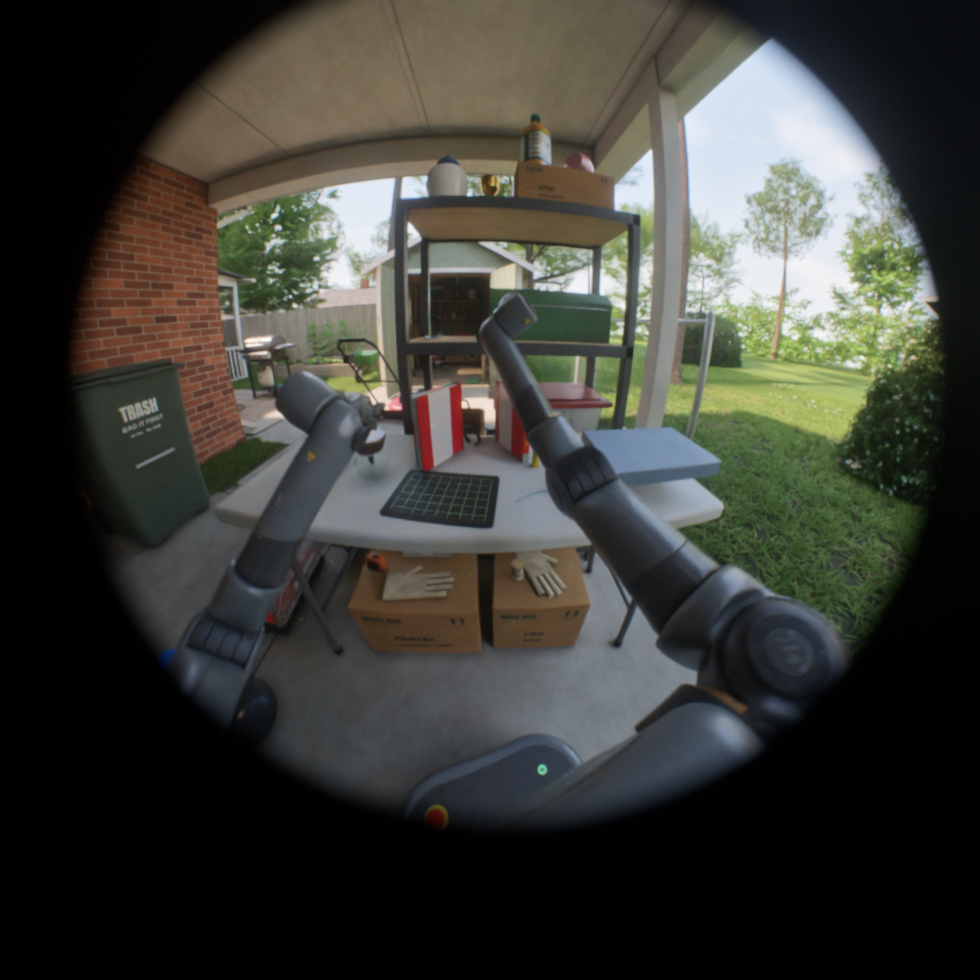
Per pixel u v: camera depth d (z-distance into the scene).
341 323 6.721
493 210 0.718
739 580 0.138
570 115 1.198
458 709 0.501
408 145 1.416
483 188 0.828
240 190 1.320
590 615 0.824
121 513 0.575
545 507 0.504
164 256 1.049
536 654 0.685
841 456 1.486
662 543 0.202
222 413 1.749
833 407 3.262
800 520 1.059
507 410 0.716
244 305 6.574
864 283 11.231
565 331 0.887
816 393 4.461
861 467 1.238
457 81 0.943
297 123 1.013
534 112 1.198
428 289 1.028
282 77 0.662
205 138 0.812
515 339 0.882
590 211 0.696
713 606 0.130
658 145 0.840
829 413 2.926
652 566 0.190
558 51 0.742
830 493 1.201
